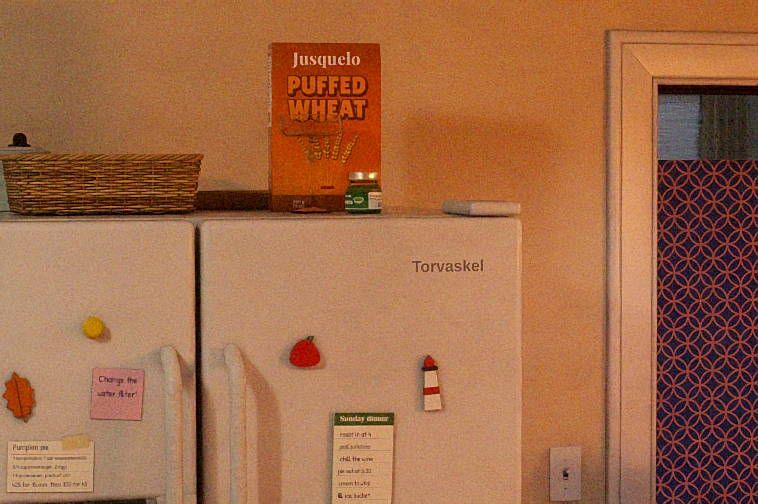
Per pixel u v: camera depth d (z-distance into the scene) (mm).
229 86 3580
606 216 3786
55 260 2695
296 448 2799
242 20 3581
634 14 3784
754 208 4257
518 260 2876
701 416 4252
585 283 3784
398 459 2840
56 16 3491
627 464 3804
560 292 3771
